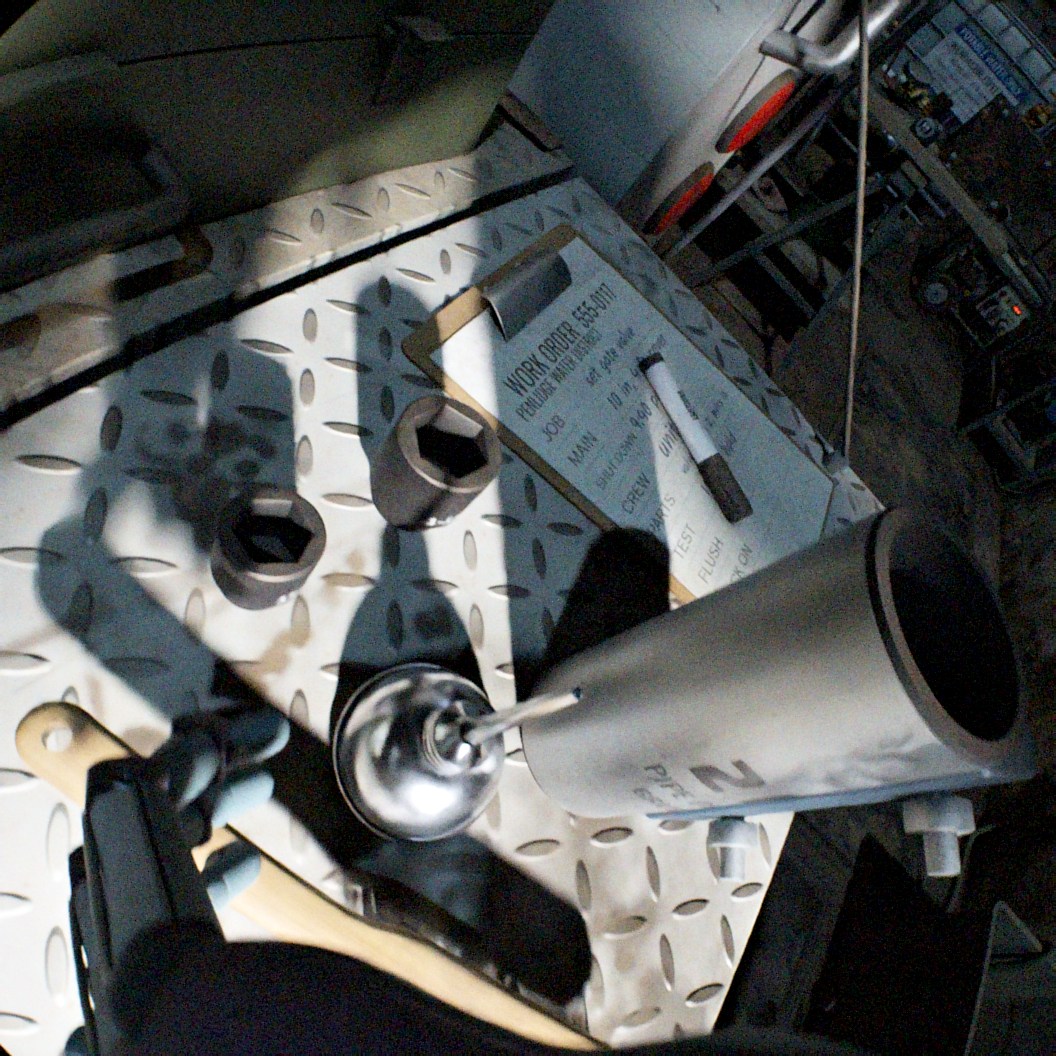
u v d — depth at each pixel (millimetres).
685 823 327
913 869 1657
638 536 389
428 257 402
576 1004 260
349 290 357
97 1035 80
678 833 322
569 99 519
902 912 1569
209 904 85
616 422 422
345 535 296
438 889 253
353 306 354
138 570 243
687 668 211
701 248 2490
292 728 250
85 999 87
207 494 270
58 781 173
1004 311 3573
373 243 393
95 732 183
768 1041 55
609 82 494
